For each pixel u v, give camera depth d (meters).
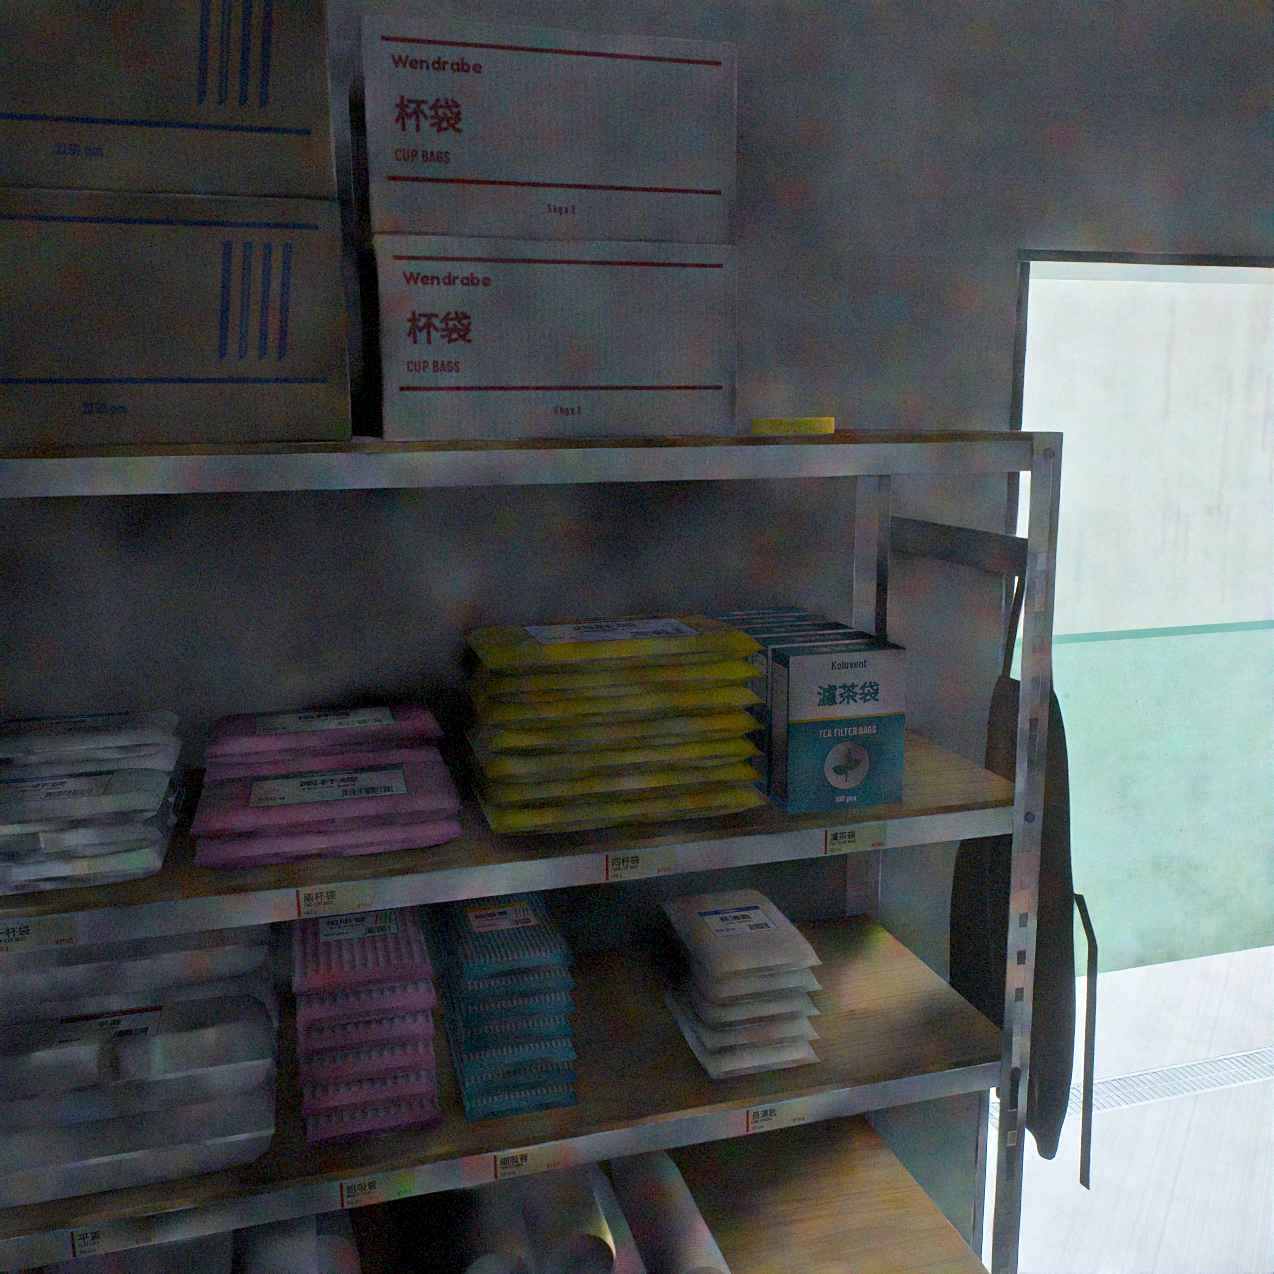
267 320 1.131
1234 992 3.736
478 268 1.177
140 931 1.171
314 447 1.139
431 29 1.127
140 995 1.333
